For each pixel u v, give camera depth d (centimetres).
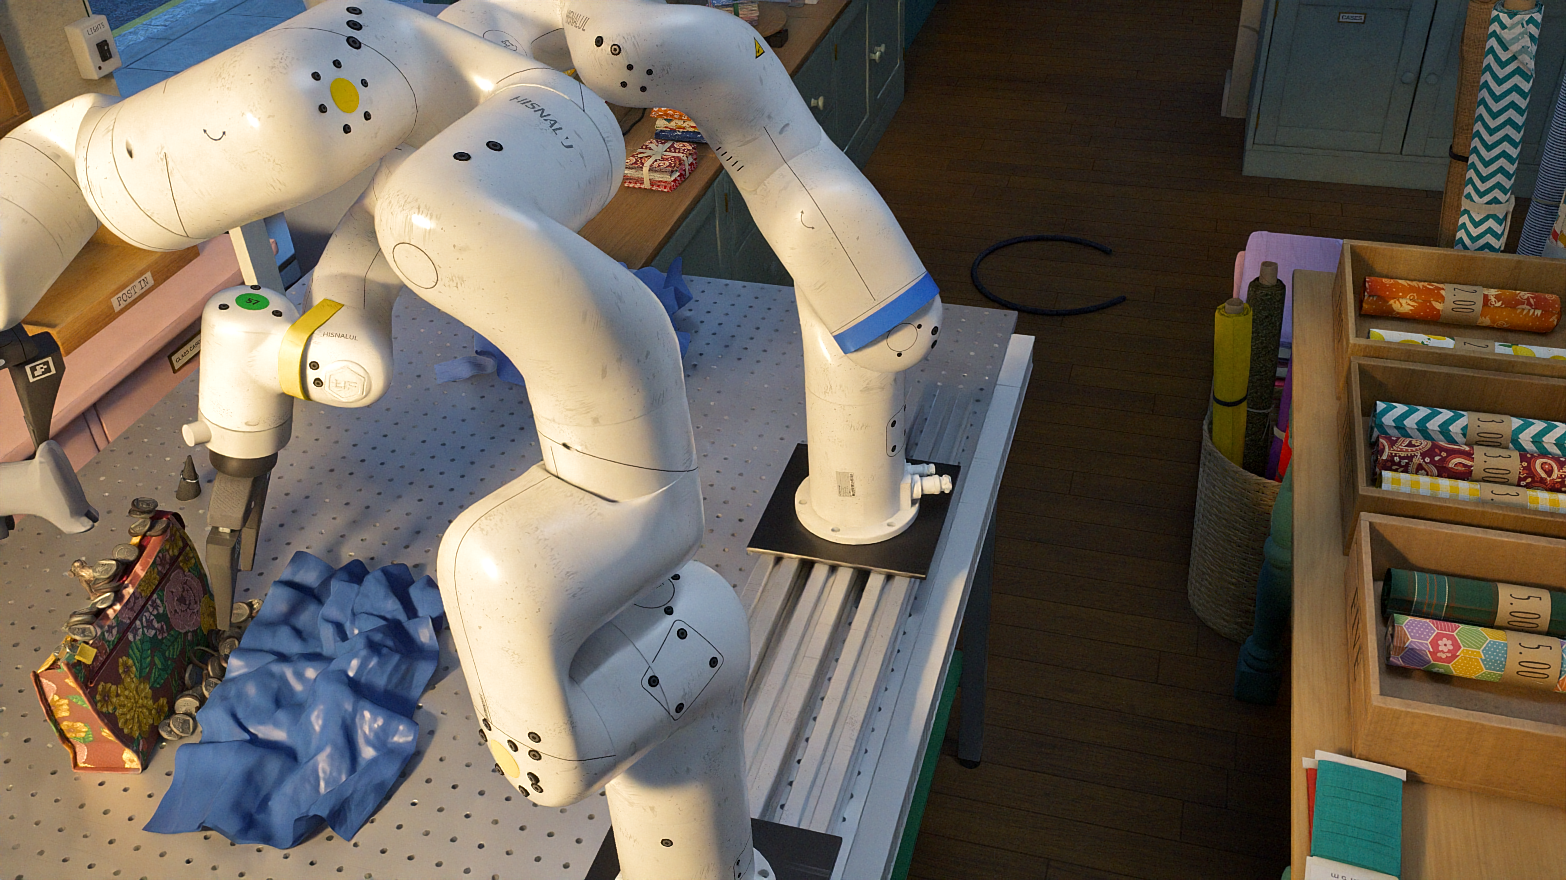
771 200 108.2
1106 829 212.1
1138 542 266.7
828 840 104.9
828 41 353.4
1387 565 139.0
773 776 111.0
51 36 198.5
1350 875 110.7
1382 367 159.1
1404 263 182.1
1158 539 267.1
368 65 71.2
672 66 99.8
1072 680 237.9
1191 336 326.4
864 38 392.4
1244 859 206.6
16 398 166.9
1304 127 383.1
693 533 77.3
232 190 70.1
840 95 372.5
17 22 192.5
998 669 240.8
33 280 81.7
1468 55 199.0
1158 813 214.2
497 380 168.5
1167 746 225.0
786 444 154.9
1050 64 472.1
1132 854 208.2
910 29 489.6
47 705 114.5
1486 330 177.8
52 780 119.3
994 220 379.5
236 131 67.5
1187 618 249.0
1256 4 407.6
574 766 75.8
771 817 111.7
